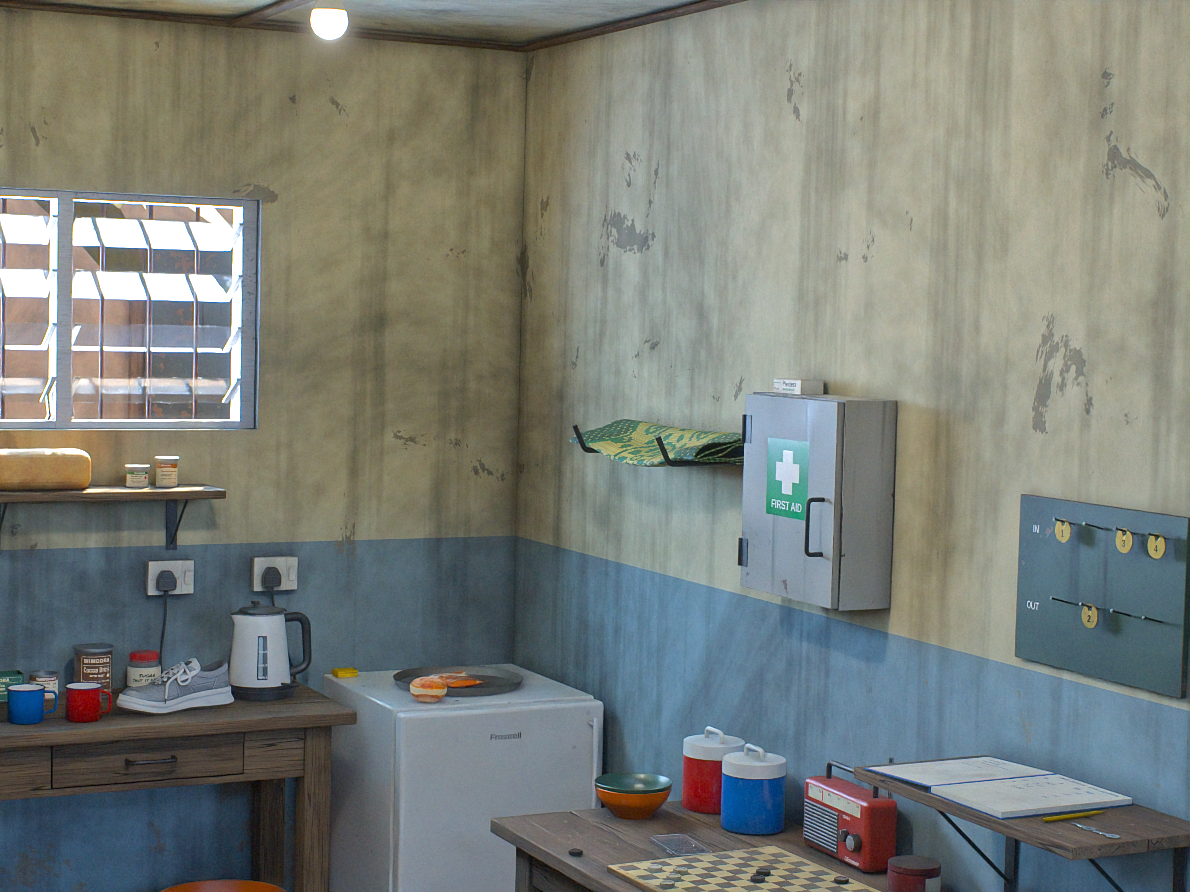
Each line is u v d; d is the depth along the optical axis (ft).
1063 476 12.264
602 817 14.860
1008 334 12.722
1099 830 11.062
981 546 12.969
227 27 17.686
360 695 17.446
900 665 13.755
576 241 18.047
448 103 18.634
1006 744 12.758
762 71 15.275
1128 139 11.745
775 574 14.261
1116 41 11.833
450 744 16.793
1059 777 12.134
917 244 13.561
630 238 17.147
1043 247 12.418
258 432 18.051
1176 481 11.414
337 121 18.181
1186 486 11.345
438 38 18.550
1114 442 11.864
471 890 16.964
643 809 14.747
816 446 13.792
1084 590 12.023
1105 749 11.945
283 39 17.913
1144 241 11.629
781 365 15.059
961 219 13.140
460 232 18.766
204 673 16.787
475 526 19.027
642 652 17.002
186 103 17.574
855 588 13.714
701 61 16.082
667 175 16.577
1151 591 11.521
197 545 17.874
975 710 13.033
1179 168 11.380
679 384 16.424
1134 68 11.699
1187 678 11.349
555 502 18.450
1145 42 11.618
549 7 16.555
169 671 16.684
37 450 16.789
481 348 18.934
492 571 19.134
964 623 13.131
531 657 18.918
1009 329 12.714
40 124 17.046
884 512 13.777
